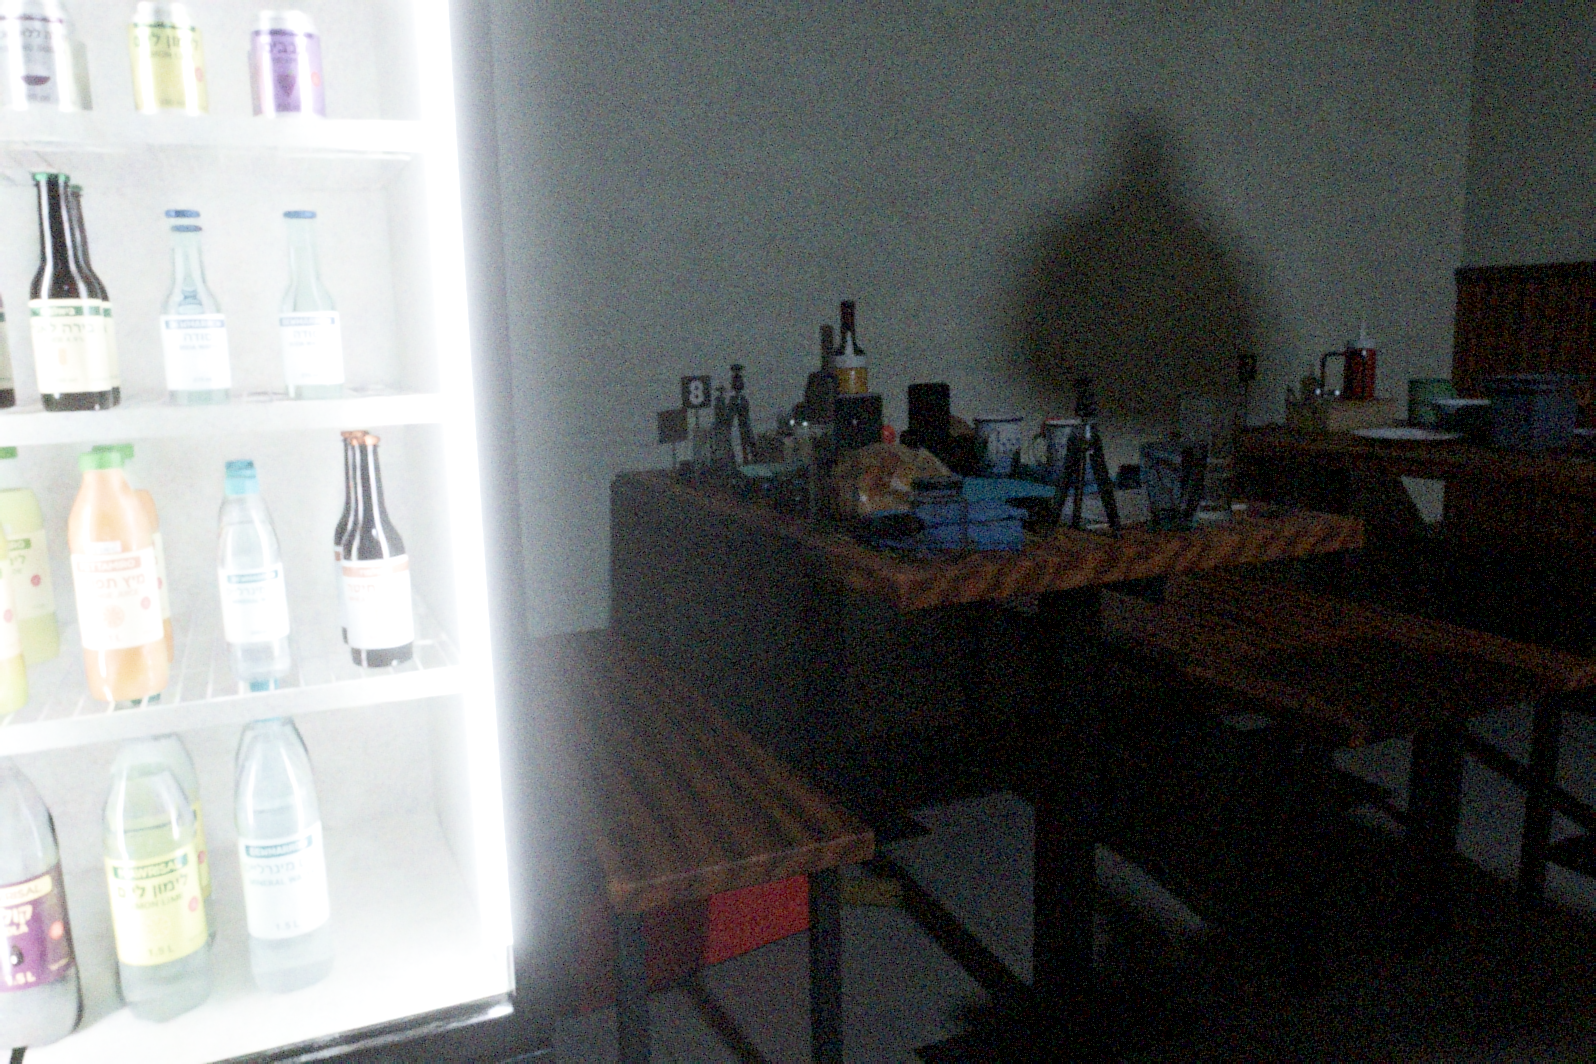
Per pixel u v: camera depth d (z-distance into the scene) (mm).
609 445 2266
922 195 2469
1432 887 1901
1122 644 2066
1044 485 1924
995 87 2504
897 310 2483
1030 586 1334
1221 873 2183
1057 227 2620
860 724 2593
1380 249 3048
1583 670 1853
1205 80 2733
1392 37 2961
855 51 2359
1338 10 2873
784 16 2287
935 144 2464
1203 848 2288
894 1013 1765
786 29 2293
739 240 2316
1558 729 1953
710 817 1377
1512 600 3128
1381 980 1812
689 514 1874
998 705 2743
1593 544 2835
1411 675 1845
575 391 2224
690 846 1300
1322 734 1671
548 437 2215
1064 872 1601
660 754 1585
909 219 2464
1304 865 1742
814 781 2323
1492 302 3100
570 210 2171
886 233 2447
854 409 1784
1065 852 1597
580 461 2247
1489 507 3163
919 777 2660
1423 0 2988
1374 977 1821
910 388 2014
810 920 1414
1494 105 3052
